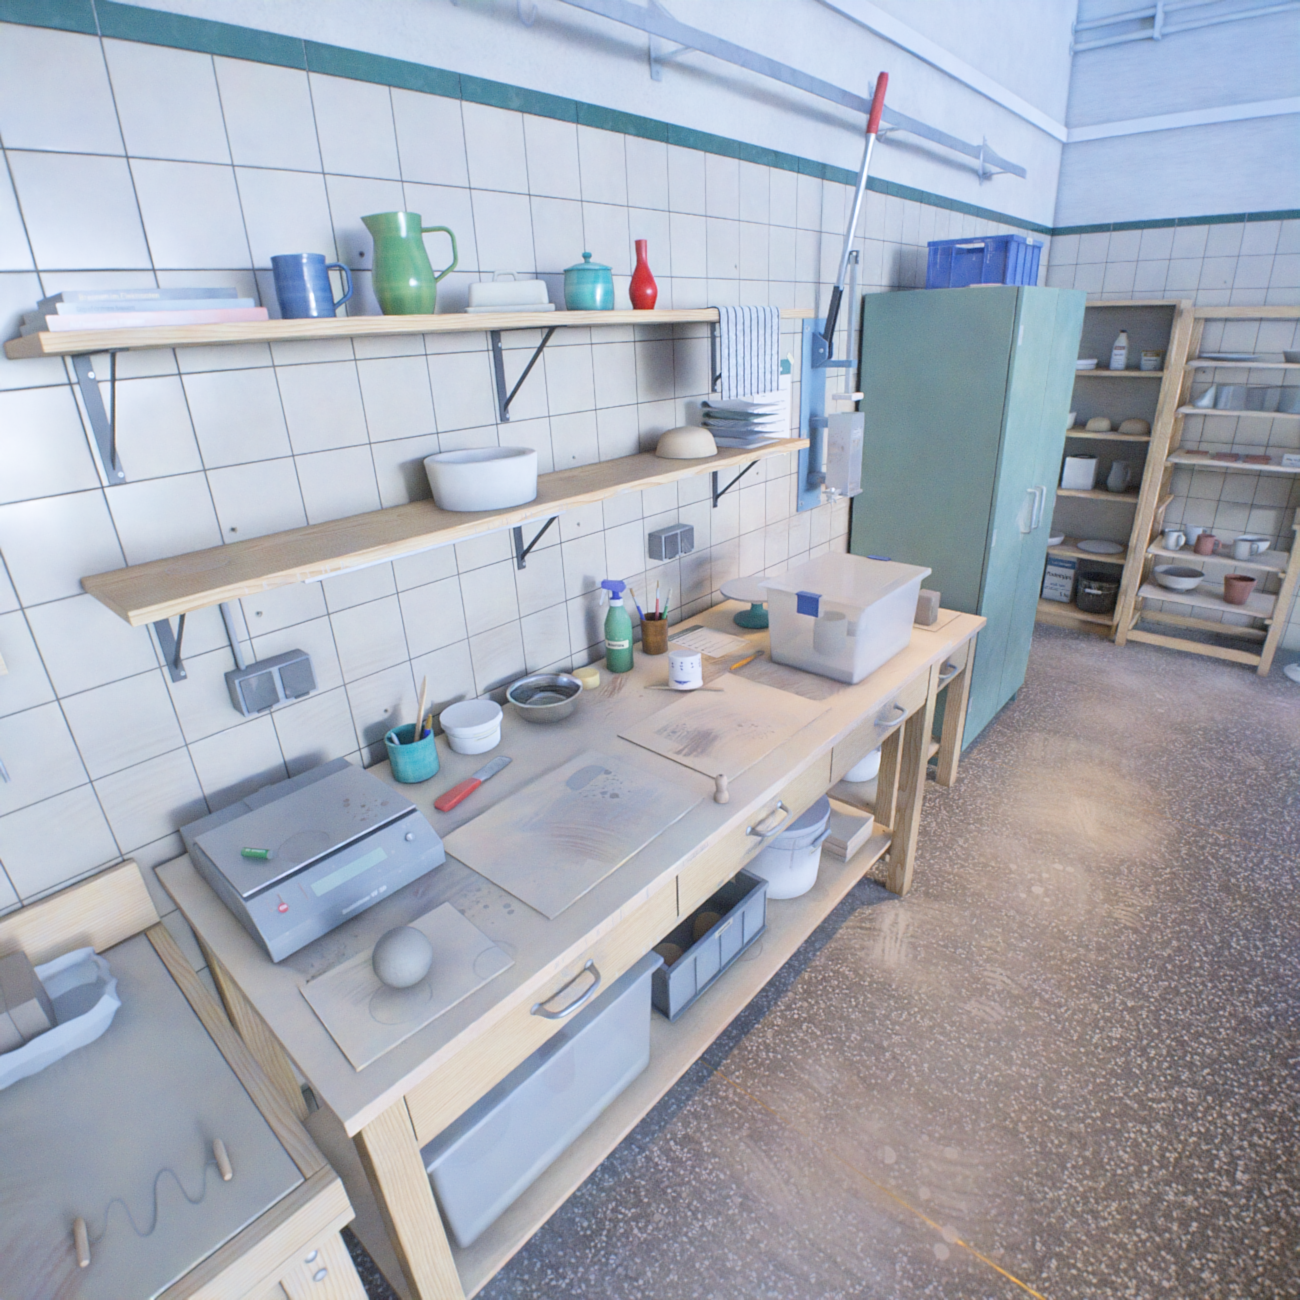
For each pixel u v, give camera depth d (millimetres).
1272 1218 1415
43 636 1084
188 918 1156
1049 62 3438
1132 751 3057
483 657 1734
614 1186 1572
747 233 2074
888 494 2783
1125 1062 1769
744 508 2385
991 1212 1478
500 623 1747
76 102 956
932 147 2758
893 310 2544
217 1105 956
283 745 1415
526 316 1280
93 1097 967
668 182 1806
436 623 1613
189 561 1153
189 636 1242
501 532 1686
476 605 1683
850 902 2340
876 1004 1978
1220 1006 1894
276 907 1063
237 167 1123
